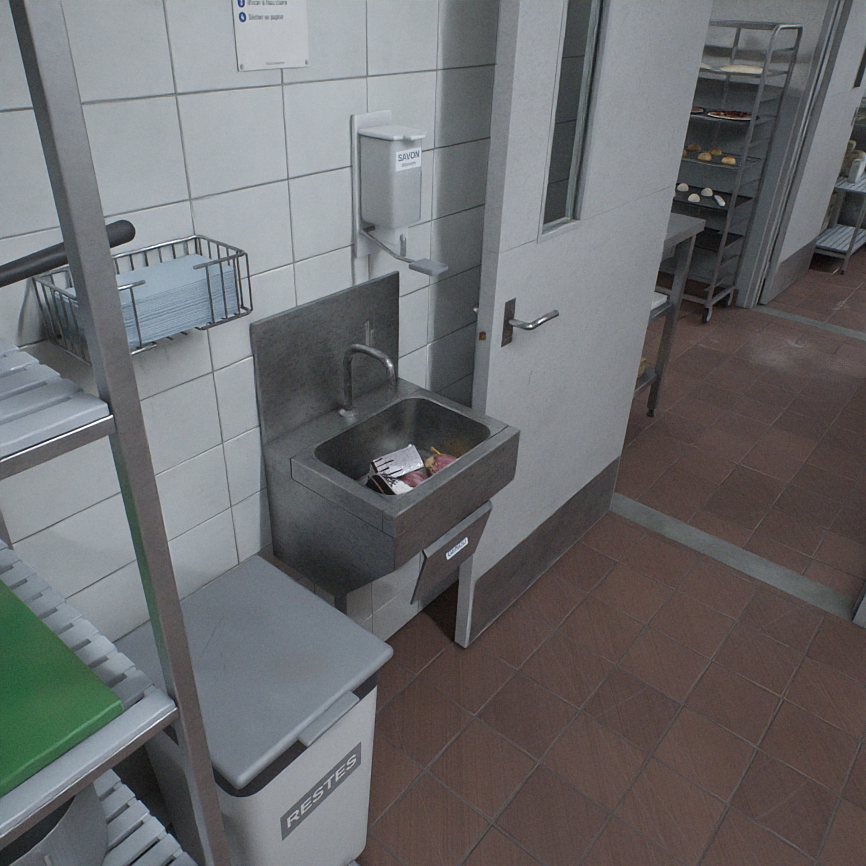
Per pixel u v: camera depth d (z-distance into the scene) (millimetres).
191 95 1114
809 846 1726
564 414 2128
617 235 1974
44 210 1009
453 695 2049
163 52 1058
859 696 2098
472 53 1569
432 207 1650
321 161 1355
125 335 610
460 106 1600
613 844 1712
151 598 749
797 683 2130
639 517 2760
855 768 1903
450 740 1930
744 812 1791
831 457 3166
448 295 1818
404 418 1689
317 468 1422
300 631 1373
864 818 1789
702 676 2139
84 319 596
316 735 1199
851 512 2838
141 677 847
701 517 2775
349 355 1515
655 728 1984
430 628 2255
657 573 2503
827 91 3996
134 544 721
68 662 837
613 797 1811
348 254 1496
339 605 1825
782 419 3429
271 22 1170
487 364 1697
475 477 1489
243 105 1188
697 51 1950
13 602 911
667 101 1918
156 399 1262
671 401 3535
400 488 1418
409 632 2238
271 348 1406
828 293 4871
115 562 1319
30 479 1135
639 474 3002
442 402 1659
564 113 1929
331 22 1262
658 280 4882
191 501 1407
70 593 1267
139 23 1018
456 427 1643
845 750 1948
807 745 1956
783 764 1908
